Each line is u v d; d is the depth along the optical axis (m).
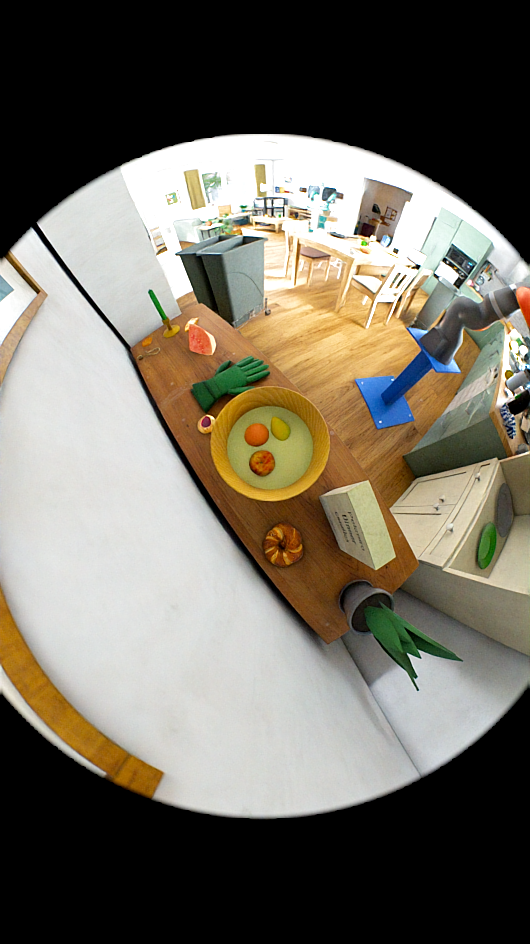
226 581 0.304
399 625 0.226
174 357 0.603
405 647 0.170
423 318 1.270
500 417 0.418
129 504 0.199
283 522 0.492
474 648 0.208
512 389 0.400
